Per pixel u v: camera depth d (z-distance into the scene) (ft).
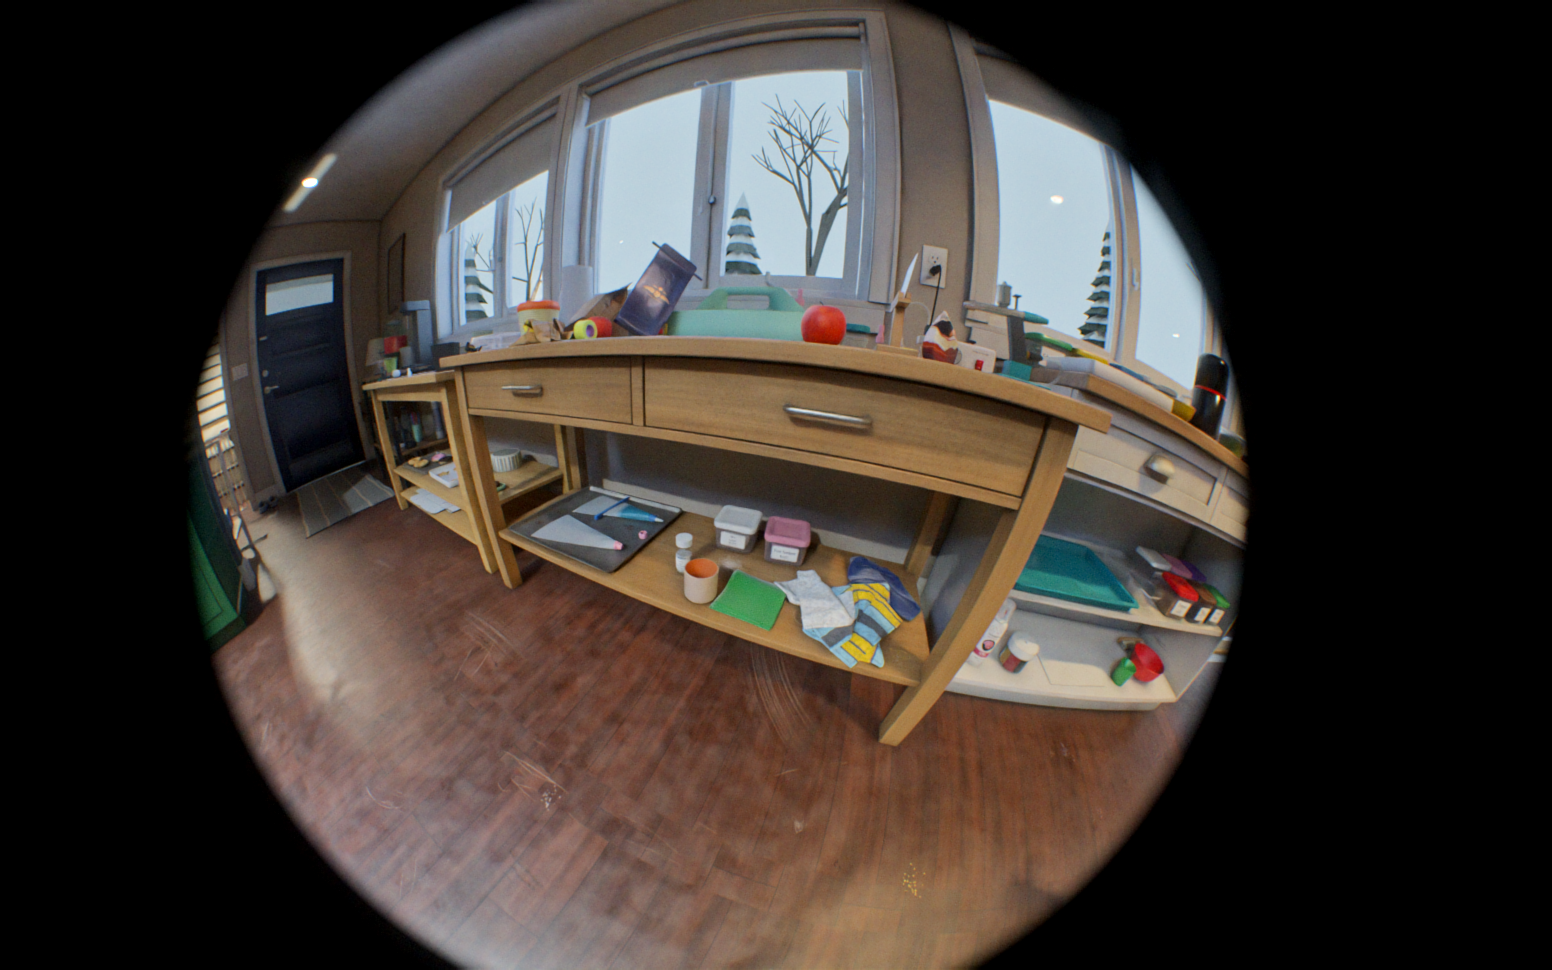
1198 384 0.650
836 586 2.646
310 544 3.314
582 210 3.430
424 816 1.111
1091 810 0.883
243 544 2.584
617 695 2.391
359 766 1.162
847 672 2.685
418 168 3.573
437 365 2.680
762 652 2.906
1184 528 1.456
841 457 1.452
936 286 2.201
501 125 2.753
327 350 5.153
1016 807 1.254
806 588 2.563
